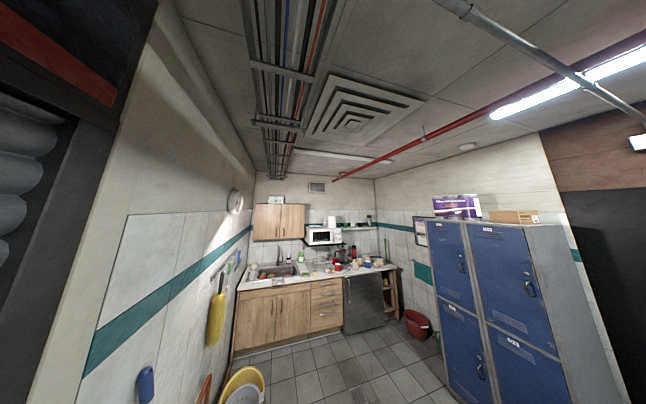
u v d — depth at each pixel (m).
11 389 0.184
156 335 0.423
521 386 0.792
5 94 0.175
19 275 0.184
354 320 1.606
